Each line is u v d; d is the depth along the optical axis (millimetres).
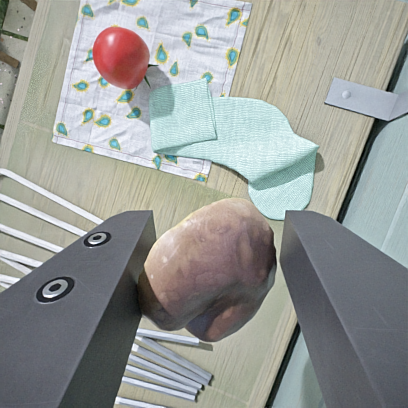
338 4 289
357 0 286
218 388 324
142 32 319
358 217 281
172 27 314
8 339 51
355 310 55
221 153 305
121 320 66
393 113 278
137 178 329
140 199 329
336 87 291
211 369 324
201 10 309
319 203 300
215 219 78
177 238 75
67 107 337
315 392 245
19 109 349
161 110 309
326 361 60
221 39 307
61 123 339
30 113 346
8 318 55
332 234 81
